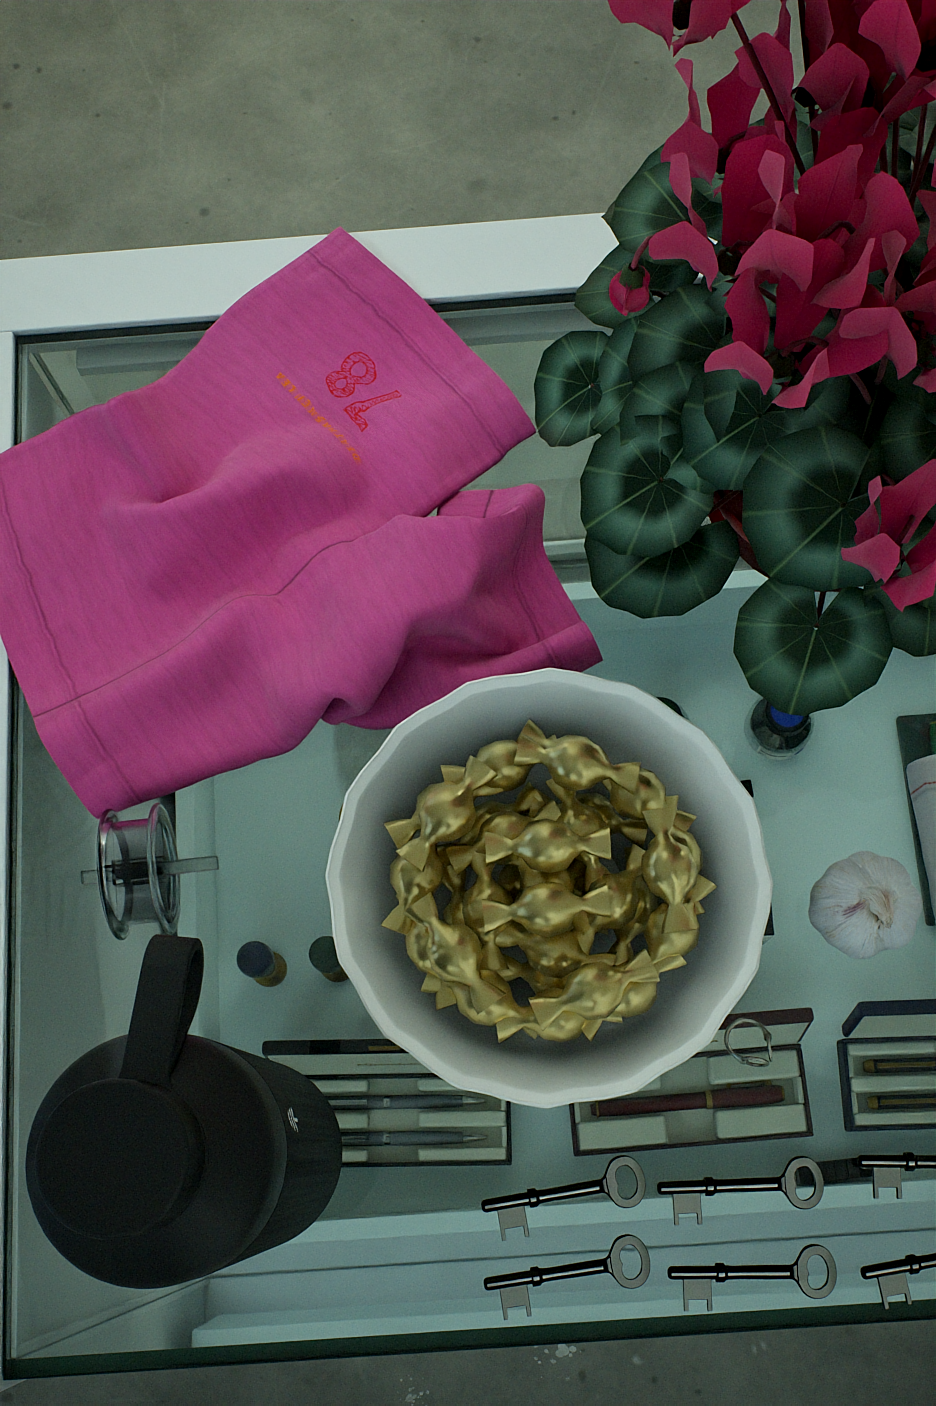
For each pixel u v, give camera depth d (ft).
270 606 2.588
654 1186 3.712
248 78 6.642
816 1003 3.814
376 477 2.707
